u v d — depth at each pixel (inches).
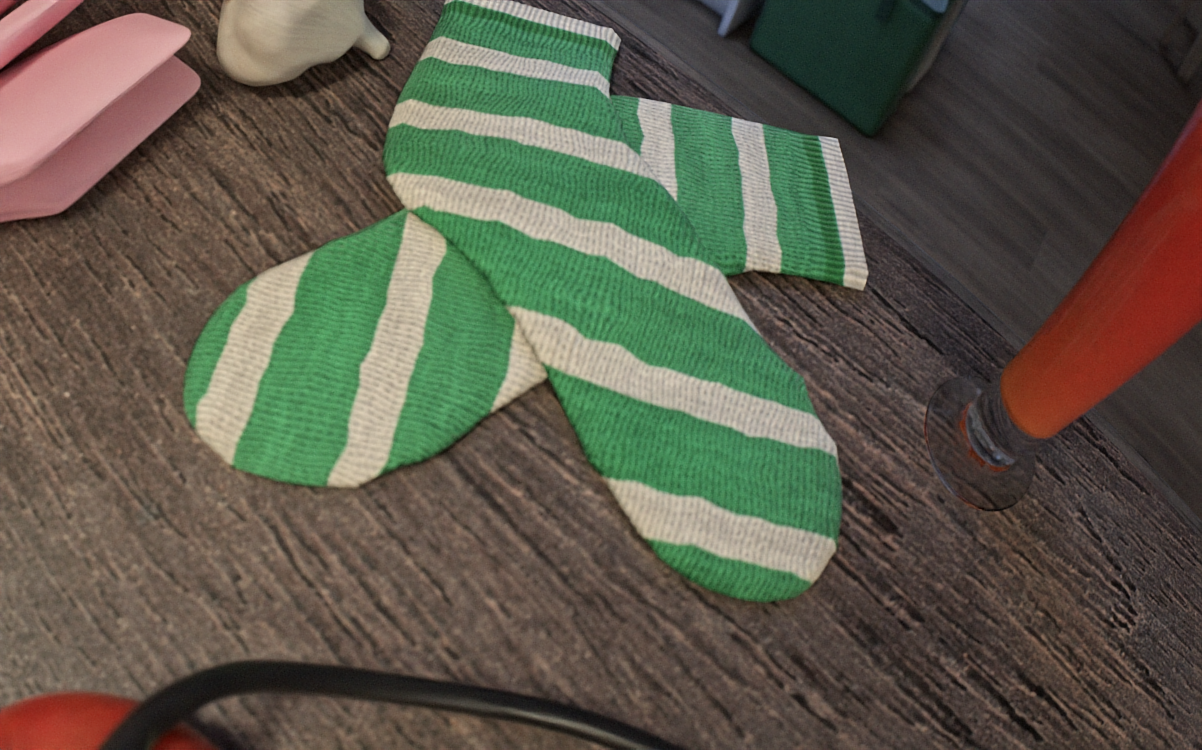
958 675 5.49
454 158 10.82
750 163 10.78
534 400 8.83
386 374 8.87
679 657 6.47
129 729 4.76
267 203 11.09
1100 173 52.56
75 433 8.77
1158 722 3.94
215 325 9.47
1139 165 52.51
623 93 12.36
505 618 7.05
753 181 10.54
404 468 8.35
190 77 12.33
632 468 7.80
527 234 9.71
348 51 13.23
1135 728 4.06
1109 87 60.47
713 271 9.33
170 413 8.94
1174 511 5.81
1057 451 7.06
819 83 61.06
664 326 8.92
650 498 7.52
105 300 10.05
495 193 10.22
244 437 8.40
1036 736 4.61
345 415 8.53
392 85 12.65
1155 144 54.08
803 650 6.23
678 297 9.13
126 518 8.05
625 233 9.65
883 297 9.26
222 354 9.14
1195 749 3.38
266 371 8.96
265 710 6.54
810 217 10.01
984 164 54.98
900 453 7.63
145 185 11.37
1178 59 62.96
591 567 7.33
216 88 12.70
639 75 12.64
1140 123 56.35
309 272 9.91
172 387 9.18
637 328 8.90
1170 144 53.79
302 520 7.99
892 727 5.33
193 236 10.74
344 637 7.05
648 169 10.44
